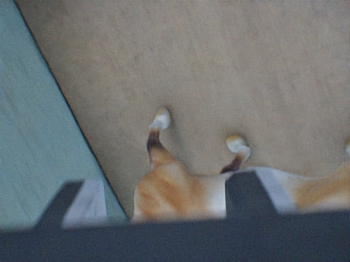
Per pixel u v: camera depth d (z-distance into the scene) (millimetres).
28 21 402
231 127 397
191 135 409
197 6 363
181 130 409
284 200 100
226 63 376
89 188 117
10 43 391
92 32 393
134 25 381
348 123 372
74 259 54
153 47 385
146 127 416
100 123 426
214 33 369
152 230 58
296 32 354
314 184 286
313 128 380
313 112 375
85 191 115
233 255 52
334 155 385
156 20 375
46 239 58
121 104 413
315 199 272
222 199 292
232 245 54
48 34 403
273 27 356
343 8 339
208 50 375
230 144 393
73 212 101
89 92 416
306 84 367
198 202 297
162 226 59
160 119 393
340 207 61
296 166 397
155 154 344
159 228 59
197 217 60
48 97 414
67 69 412
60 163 410
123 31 386
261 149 399
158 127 384
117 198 456
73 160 424
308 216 59
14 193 366
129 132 423
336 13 342
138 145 426
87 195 112
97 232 59
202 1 361
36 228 60
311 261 51
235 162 369
